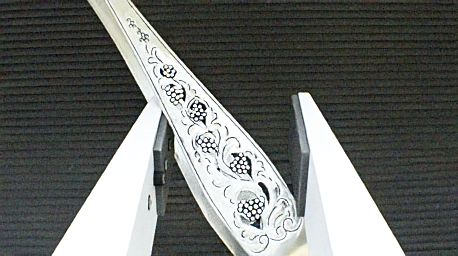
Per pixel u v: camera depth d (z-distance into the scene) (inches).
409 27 10.86
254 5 10.83
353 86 10.74
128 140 5.97
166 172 6.42
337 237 4.64
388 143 10.67
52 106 10.58
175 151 8.00
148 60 6.59
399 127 10.70
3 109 10.56
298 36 10.80
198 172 6.36
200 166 6.37
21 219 10.40
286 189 6.38
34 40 10.68
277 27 10.80
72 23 10.72
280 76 10.72
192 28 10.76
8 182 10.45
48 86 10.61
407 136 10.69
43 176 10.47
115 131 10.57
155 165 5.99
